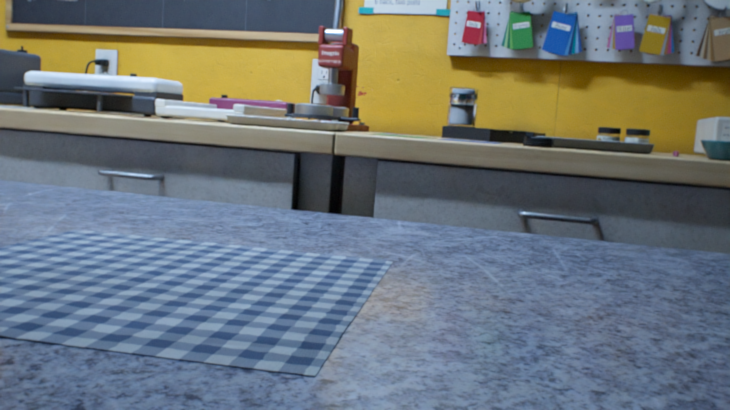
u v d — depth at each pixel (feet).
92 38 6.748
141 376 1.203
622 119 5.507
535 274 2.333
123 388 1.146
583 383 1.320
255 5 6.230
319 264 2.238
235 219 3.101
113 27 6.610
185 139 4.198
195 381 1.197
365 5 5.978
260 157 4.117
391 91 5.992
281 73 6.251
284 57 6.231
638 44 5.352
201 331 1.465
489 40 5.652
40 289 1.701
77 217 2.853
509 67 5.709
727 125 4.208
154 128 4.249
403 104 5.973
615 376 1.372
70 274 1.876
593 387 1.303
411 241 2.835
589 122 5.576
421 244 2.778
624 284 2.270
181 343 1.381
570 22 5.379
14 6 6.921
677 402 1.256
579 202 3.648
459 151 3.757
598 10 5.410
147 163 4.326
